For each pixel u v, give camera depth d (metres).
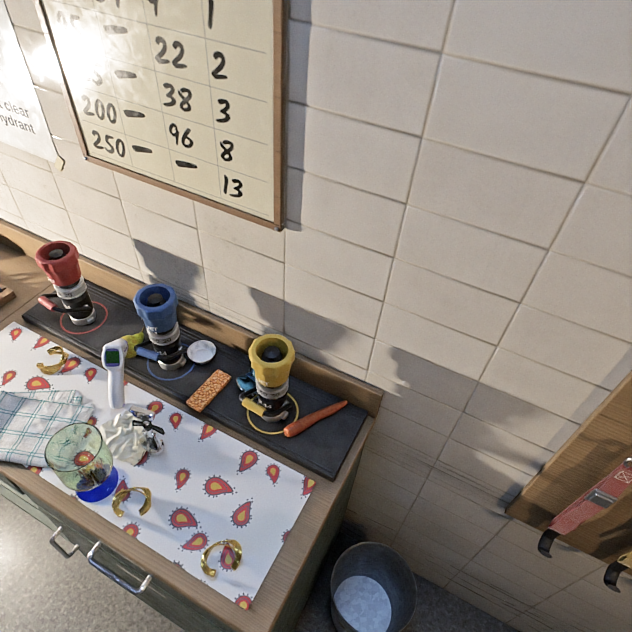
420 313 0.893
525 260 0.722
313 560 1.225
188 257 1.128
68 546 1.723
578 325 0.752
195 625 1.220
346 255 0.887
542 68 0.555
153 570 0.909
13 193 1.326
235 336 1.218
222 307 1.199
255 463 1.062
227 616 0.864
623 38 0.504
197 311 1.234
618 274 0.670
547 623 1.474
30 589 1.625
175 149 0.902
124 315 1.316
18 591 1.619
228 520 0.976
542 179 0.635
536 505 1.074
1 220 1.450
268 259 0.998
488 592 1.531
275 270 1.010
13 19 0.901
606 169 0.591
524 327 0.802
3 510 1.796
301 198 0.850
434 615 1.633
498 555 1.345
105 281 1.359
